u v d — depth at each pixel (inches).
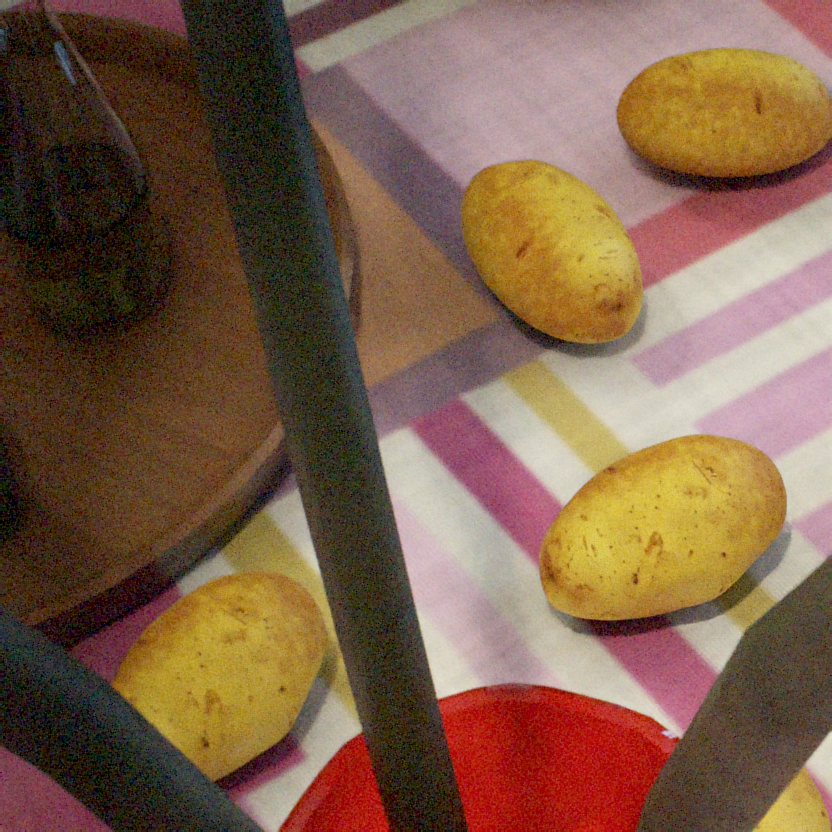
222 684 27.93
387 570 14.60
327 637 30.64
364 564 14.46
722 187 36.00
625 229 33.43
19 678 10.23
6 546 30.91
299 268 13.03
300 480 14.16
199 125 36.17
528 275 32.62
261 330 13.44
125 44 36.85
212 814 11.93
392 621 14.83
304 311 13.22
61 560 30.76
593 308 32.64
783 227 35.45
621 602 29.72
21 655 10.20
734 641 30.67
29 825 28.78
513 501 32.09
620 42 38.17
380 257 35.02
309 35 38.32
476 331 34.07
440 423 32.96
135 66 36.99
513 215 32.76
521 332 34.06
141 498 31.44
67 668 10.64
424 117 37.00
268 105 12.34
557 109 37.12
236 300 33.76
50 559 30.77
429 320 34.20
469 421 32.99
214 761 28.15
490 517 31.91
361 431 13.94
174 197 35.14
